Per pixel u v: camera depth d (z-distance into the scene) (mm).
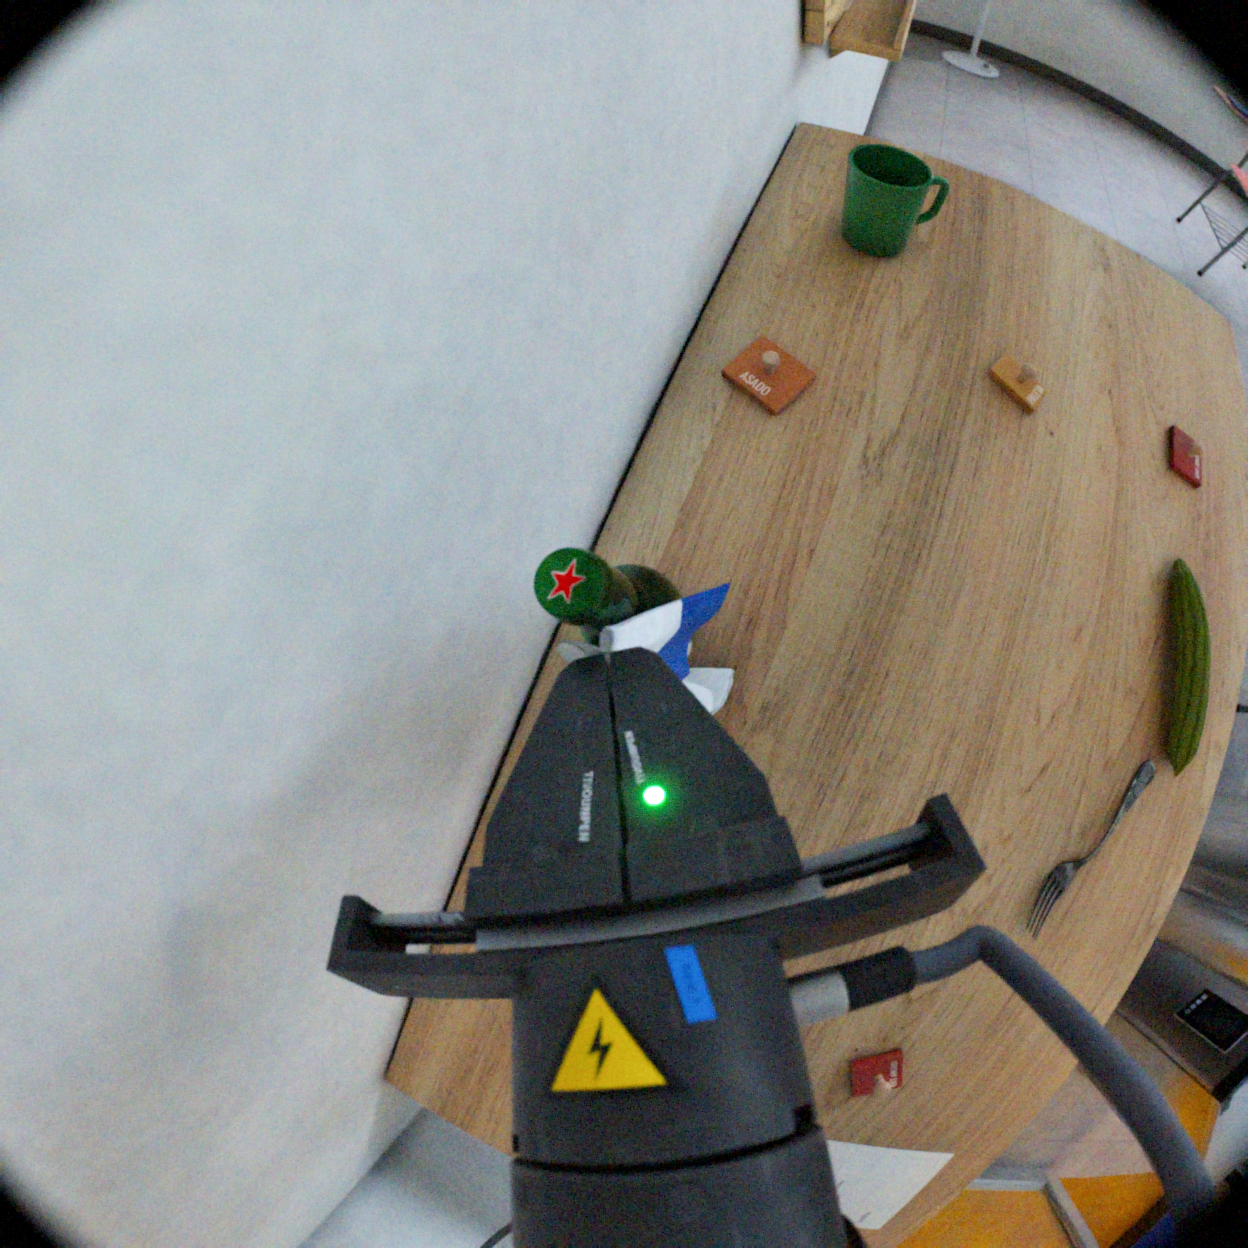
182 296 69
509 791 121
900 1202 250
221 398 92
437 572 218
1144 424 283
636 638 175
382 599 189
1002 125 1004
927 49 1099
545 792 118
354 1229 346
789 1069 58
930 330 341
